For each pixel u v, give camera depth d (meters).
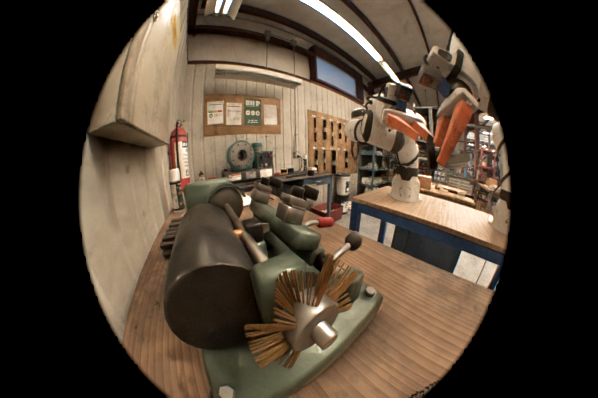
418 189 0.530
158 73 0.232
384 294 0.205
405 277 0.227
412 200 0.537
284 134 2.243
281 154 2.281
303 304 0.063
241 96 1.719
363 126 0.477
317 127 2.578
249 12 1.282
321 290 0.058
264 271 0.083
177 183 0.595
